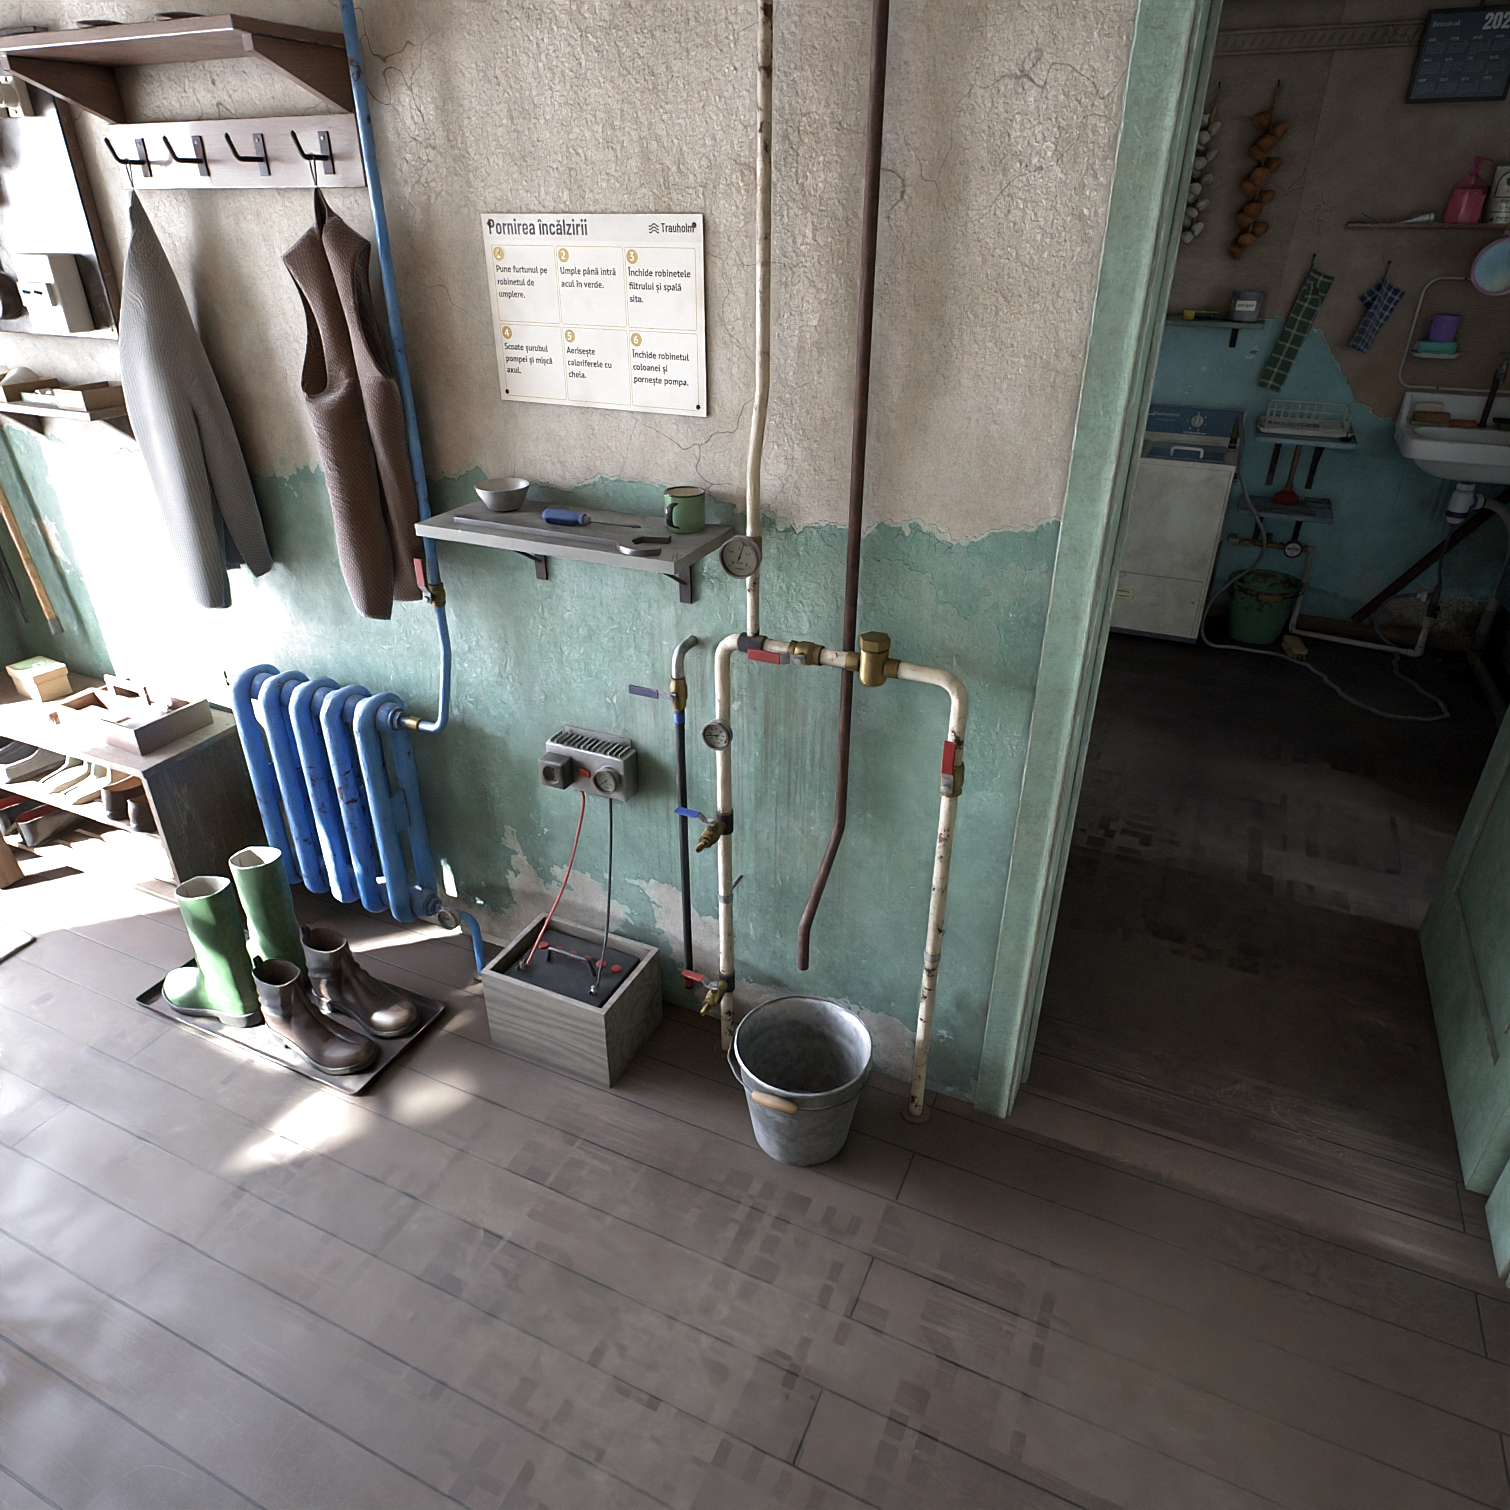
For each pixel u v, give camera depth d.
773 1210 1.891
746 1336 1.681
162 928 2.631
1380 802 3.172
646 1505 1.463
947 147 1.376
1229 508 4.394
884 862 1.943
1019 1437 1.543
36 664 2.691
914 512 1.618
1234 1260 1.800
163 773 2.409
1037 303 1.412
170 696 2.589
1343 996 2.398
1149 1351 1.658
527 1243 1.832
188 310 2.044
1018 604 1.611
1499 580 3.944
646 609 1.923
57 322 2.132
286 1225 1.865
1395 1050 2.245
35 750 2.776
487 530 1.743
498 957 2.207
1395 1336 1.679
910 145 1.393
